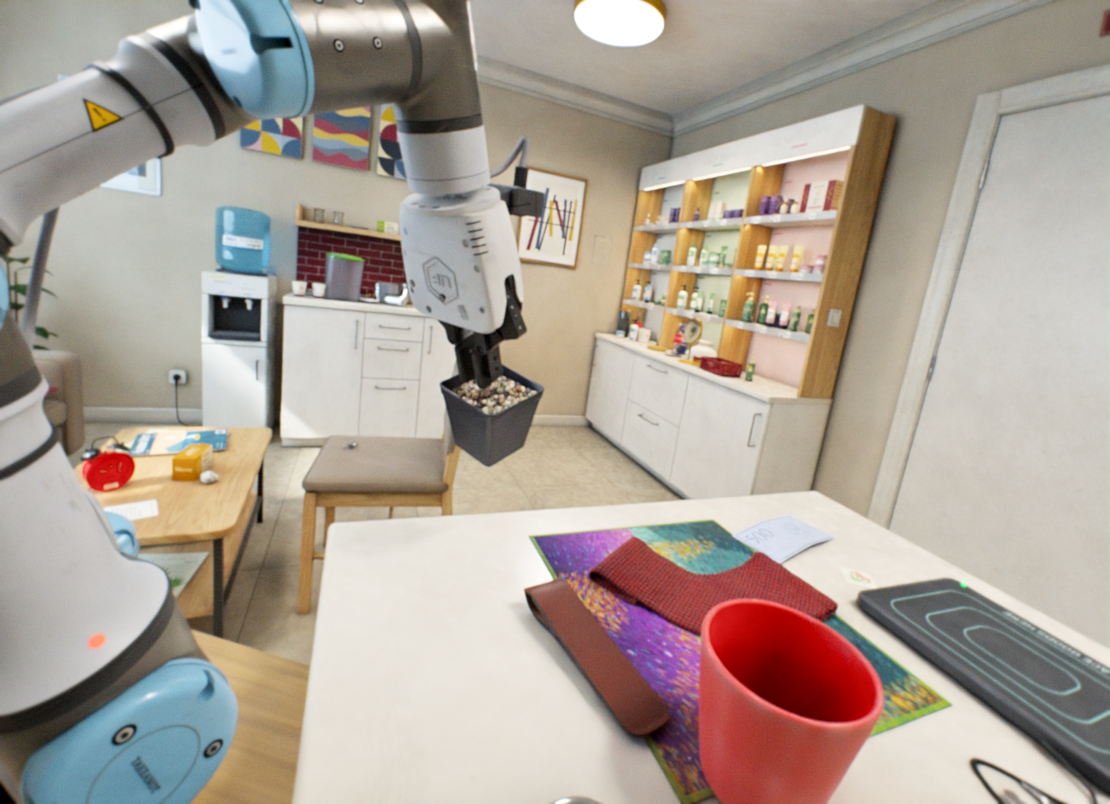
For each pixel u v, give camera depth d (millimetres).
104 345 2827
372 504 1621
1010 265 1805
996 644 477
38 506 205
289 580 1774
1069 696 417
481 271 373
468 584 486
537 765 315
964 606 536
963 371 1930
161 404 2995
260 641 1488
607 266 3936
